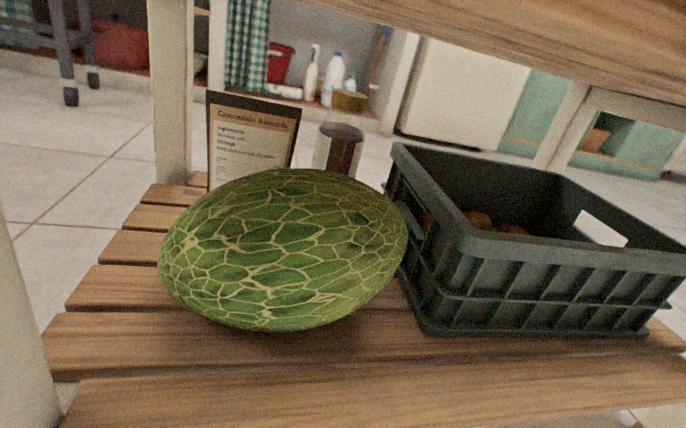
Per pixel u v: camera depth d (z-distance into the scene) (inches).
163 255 10.39
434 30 13.90
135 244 14.89
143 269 13.72
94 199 27.55
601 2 5.06
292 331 11.54
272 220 9.74
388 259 11.43
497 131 72.59
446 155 21.54
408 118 66.91
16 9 47.69
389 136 69.08
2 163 28.98
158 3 16.33
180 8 16.61
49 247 21.94
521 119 79.37
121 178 31.34
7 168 28.51
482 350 14.24
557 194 23.89
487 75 65.67
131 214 16.68
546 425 19.06
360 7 12.51
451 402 11.71
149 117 46.96
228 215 9.80
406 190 18.77
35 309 17.95
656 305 16.43
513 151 82.51
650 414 18.39
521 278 14.02
